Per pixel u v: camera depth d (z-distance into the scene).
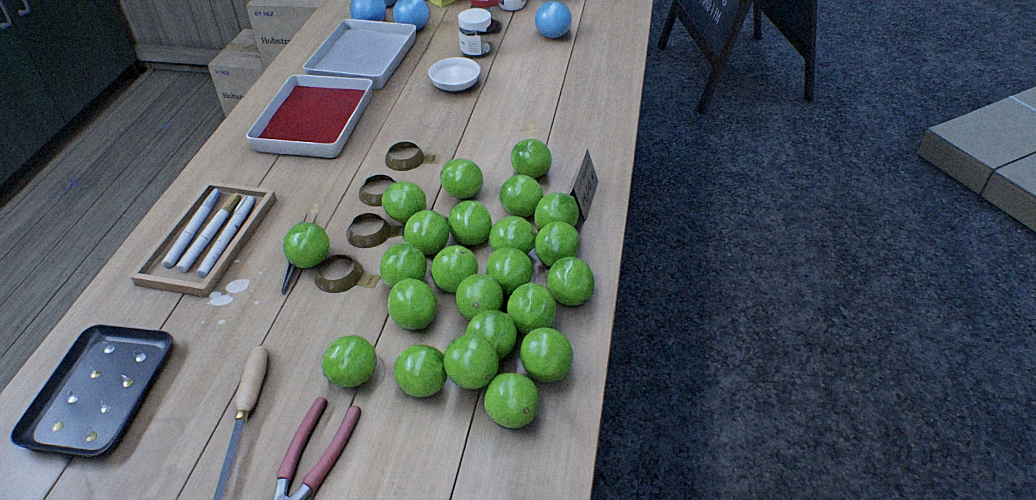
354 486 0.740
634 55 1.337
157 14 2.944
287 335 0.886
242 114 1.239
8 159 2.483
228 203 1.033
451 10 1.490
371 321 0.898
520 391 0.750
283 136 1.164
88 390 0.831
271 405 0.814
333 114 1.201
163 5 2.908
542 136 1.164
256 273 0.964
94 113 2.916
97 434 0.788
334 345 0.801
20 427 0.787
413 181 1.092
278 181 1.103
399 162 1.106
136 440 0.787
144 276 0.941
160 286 0.942
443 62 1.290
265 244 1.004
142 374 0.845
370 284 0.941
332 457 0.751
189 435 0.789
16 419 0.810
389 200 0.989
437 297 0.923
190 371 0.852
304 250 0.929
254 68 2.628
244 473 0.754
